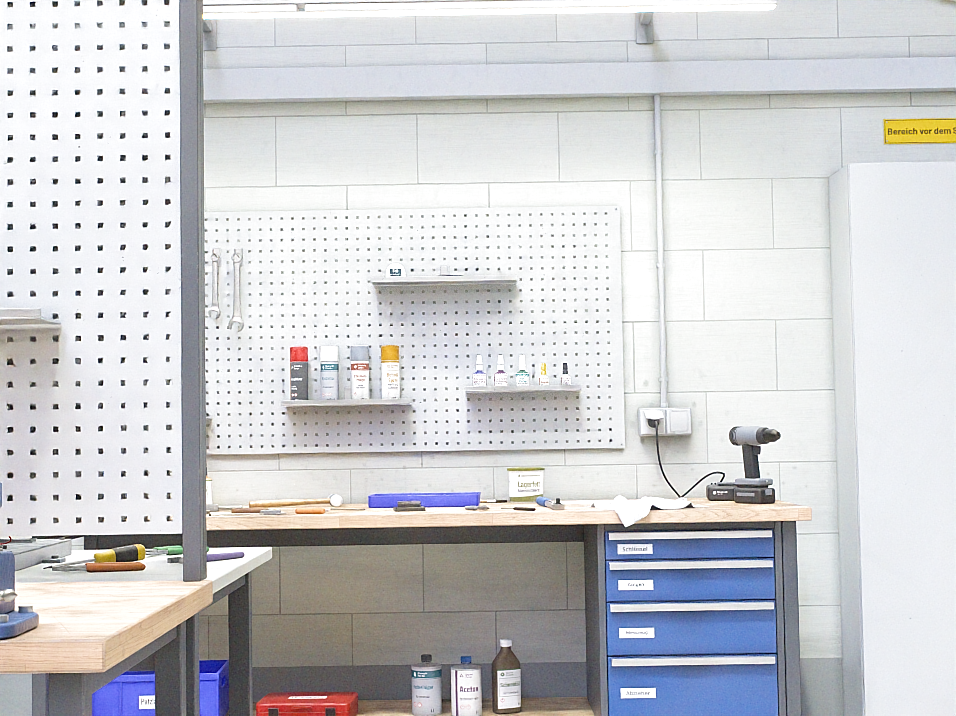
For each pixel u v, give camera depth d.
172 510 2.580
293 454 5.405
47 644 1.850
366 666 5.364
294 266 5.420
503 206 5.452
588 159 5.461
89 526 2.579
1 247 2.604
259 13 4.984
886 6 5.490
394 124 5.468
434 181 5.457
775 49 5.482
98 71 2.671
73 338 2.596
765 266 5.440
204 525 2.613
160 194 2.609
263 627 5.373
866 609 5.078
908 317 5.130
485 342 5.406
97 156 2.663
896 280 5.136
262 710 4.864
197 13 2.626
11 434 2.587
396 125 5.467
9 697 5.359
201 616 5.375
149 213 2.607
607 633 4.678
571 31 5.485
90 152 2.613
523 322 5.410
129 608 2.180
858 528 5.114
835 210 5.355
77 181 2.661
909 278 5.137
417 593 5.379
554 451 5.405
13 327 2.597
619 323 5.409
